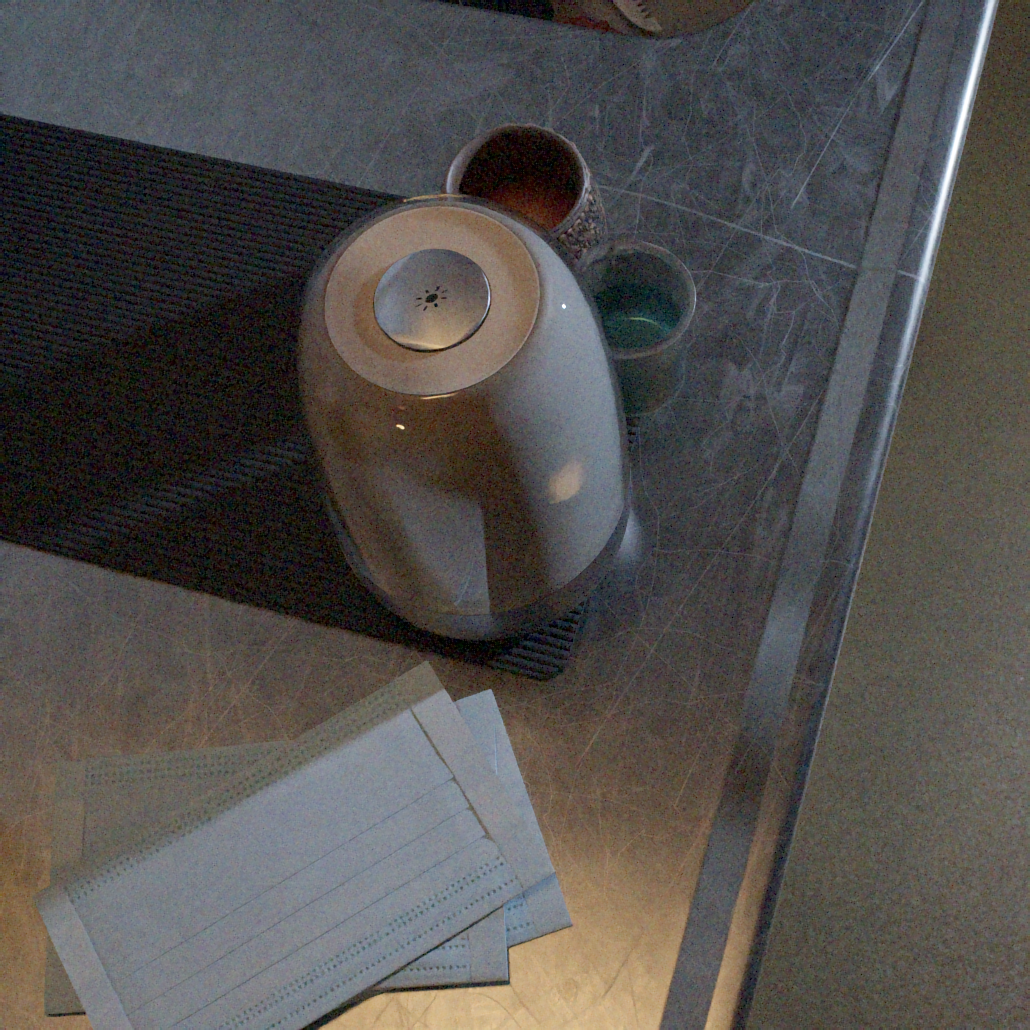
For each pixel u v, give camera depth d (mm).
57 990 671
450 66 837
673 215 790
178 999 658
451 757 685
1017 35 1902
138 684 724
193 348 783
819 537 714
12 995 677
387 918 662
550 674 704
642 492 736
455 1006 659
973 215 1817
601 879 672
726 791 680
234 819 683
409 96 832
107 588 744
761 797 672
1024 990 1502
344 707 711
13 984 679
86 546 748
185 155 827
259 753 699
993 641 1630
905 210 772
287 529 742
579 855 677
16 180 831
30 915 689
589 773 690
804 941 1537
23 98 855
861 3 827
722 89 816
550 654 707
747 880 660
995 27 1910
